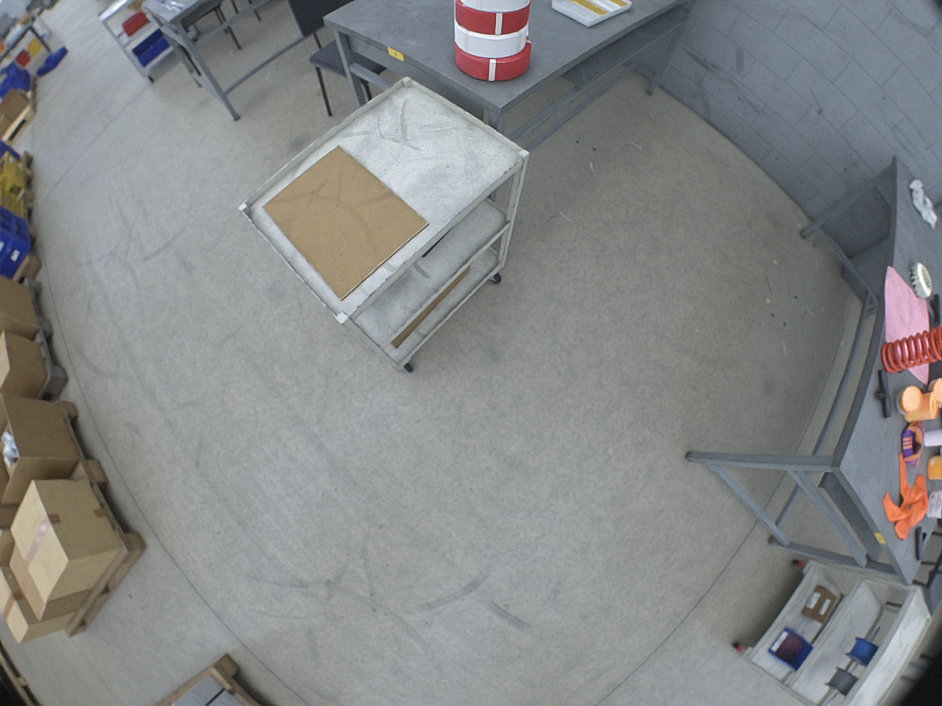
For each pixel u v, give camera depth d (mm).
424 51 916
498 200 1740
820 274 1639
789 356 1519
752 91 1502
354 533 1364
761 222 1722
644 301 1603
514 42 769
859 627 709
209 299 1634
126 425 1466
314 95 1974
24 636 615
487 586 1302
